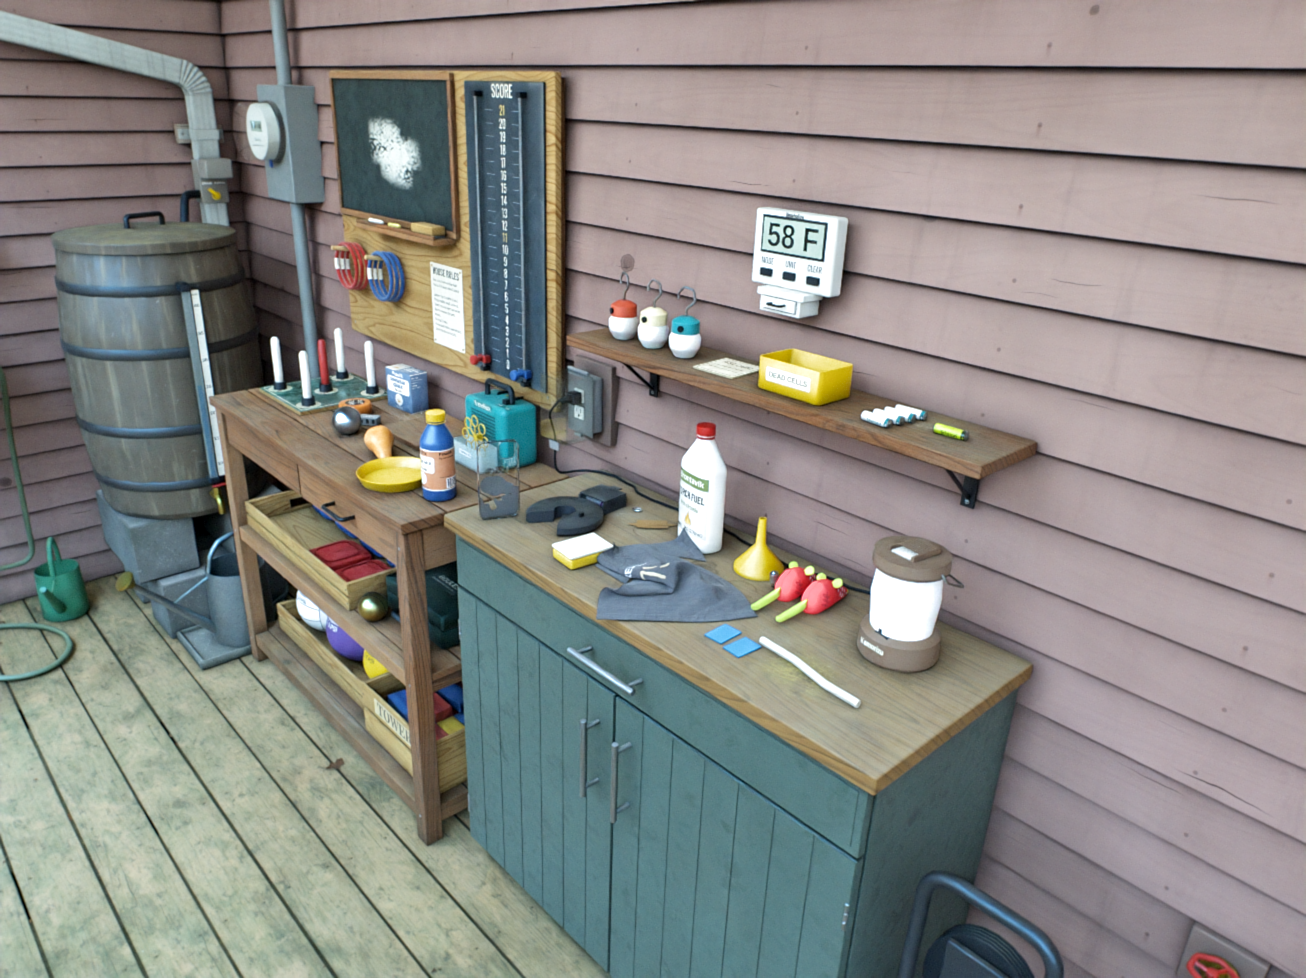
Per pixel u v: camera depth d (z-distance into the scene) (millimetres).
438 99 2195
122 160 3058
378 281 2647
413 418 2526
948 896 1549
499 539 1768
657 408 1962
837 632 1497
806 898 1349
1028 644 1441
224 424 2648
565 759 1765
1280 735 1204
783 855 1362
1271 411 1125
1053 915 1533
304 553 2482
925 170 1389
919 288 1449
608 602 1555
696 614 1530
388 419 2511
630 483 2031
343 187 2652
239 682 2848
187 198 3129
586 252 2007
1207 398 1174
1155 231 1171
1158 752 1331
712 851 1489
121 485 2896
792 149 1558
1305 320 1078
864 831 1239
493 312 2240
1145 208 1177
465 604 1916
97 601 3258
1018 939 1599
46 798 2355
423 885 2144
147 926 2008
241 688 2820
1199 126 1111
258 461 2520
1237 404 1151
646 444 2019
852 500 1632
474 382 2475
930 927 1536
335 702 2606
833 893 1302
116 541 3085
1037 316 1320
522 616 1756
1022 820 1525
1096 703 1389
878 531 1617
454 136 2185
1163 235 1165
